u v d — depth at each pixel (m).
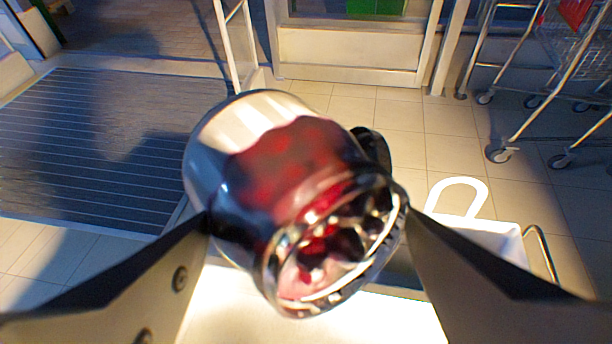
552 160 1.616
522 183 1.611
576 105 1.914
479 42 1.823
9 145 1.953
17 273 1.390
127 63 2.583
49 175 1.770
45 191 1.692
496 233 0.656
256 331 0.439
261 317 0.451
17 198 1.668
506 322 0.072
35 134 2.014
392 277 0.581
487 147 1.791
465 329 0.088
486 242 0.685
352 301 0.414
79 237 1.500
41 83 2.419
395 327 0.435
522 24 1.904
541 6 1.587
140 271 0.083
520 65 1.882
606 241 1.383
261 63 2.497
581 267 1.310
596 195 1.545
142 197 1.639
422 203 1.554
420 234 0.110
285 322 0.445
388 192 0.127
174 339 0.099
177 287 0.099
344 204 0.110
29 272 1.391
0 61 2.271
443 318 0.099
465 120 1.952
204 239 0.118
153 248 0.094
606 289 1.248
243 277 0.426
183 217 1.553
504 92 2.126
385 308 0.410
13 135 2.016
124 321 0.076
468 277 0.085
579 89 2.027
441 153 1.773
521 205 1.524
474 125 1.918
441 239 0.097
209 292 0.477
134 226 1.523
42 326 0.055
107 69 2.531
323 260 0.108
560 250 1.363
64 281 1.357
